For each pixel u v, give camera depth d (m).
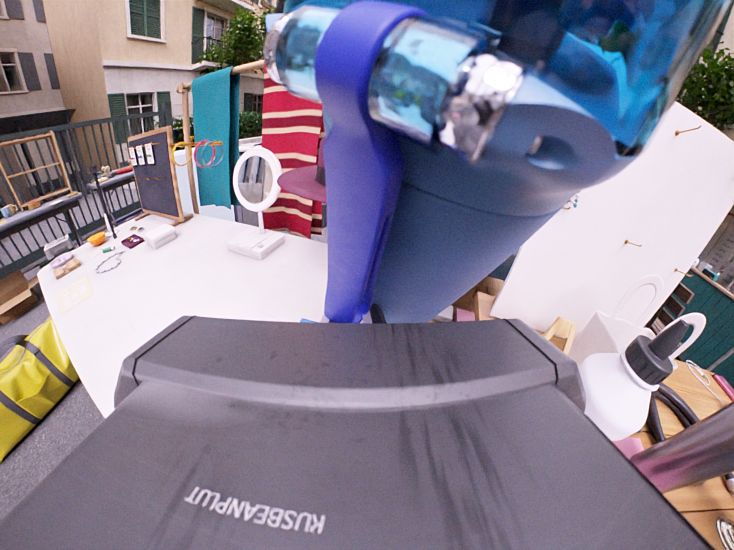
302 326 0.050
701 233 0.169
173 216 0.646
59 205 0.927
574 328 0.233
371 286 0.065
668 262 0.223
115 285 0.377
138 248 0.514
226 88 0.475
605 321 0.250
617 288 0.296
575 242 0.299
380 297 0.096
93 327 0.276
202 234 0.607
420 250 0.052
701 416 0.203
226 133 0.559
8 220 0.606
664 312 0.847
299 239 0.624
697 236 0.175
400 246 0.054
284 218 0.694
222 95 0.490
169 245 0.542
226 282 0.450
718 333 0.828
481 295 0.517
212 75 0.457
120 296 0.356
